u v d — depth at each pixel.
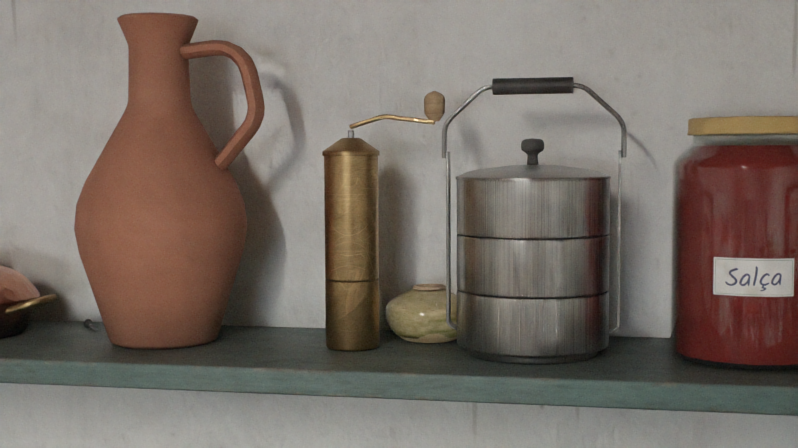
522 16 1.033
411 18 1.055
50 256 1.149
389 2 1.058
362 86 1.069
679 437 1.028
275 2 1.081
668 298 1.022
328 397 1.098
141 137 0.956
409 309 0.980
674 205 1.016
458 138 1.053
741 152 0.858
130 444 1.146
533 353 0.879
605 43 1.019
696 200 0.878
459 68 1.048
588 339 0.891
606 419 1.041
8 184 1.154
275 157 1.092
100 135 1.129
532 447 1.058
